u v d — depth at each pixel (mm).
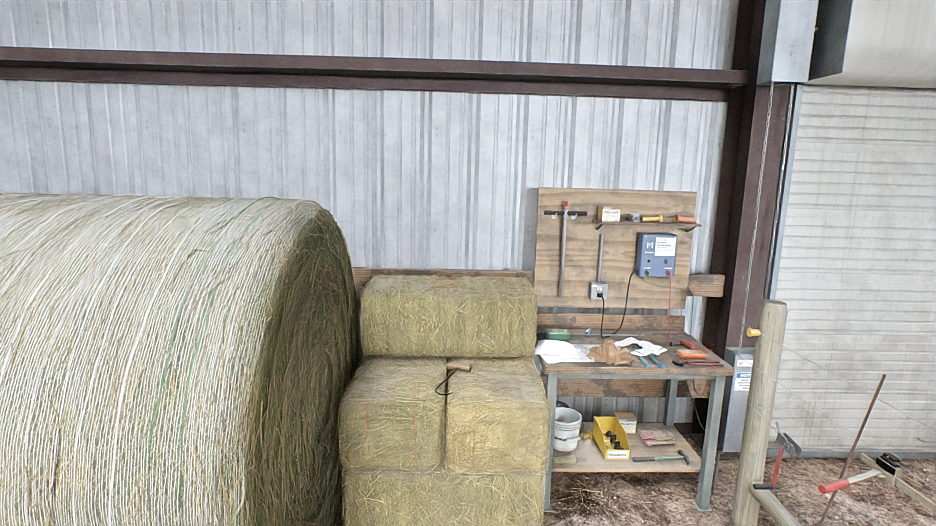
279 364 1687
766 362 2441
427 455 2205
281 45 3046
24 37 2979
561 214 2964
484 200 3213
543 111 3130
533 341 2619
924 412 3265
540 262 3068
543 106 3123
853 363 3200
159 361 1397
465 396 2192
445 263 3282
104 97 3039
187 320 1454
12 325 1427
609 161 3203
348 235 3228
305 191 3177
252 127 3095
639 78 2914
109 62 2819
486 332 2594
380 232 3262
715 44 3113
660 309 3371
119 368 1384
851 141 2989
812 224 3052
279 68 2873
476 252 3271
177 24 3003
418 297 2551
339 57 2849
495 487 2220
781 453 2203
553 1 3015
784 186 2968
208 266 1570
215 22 2987
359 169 3158
